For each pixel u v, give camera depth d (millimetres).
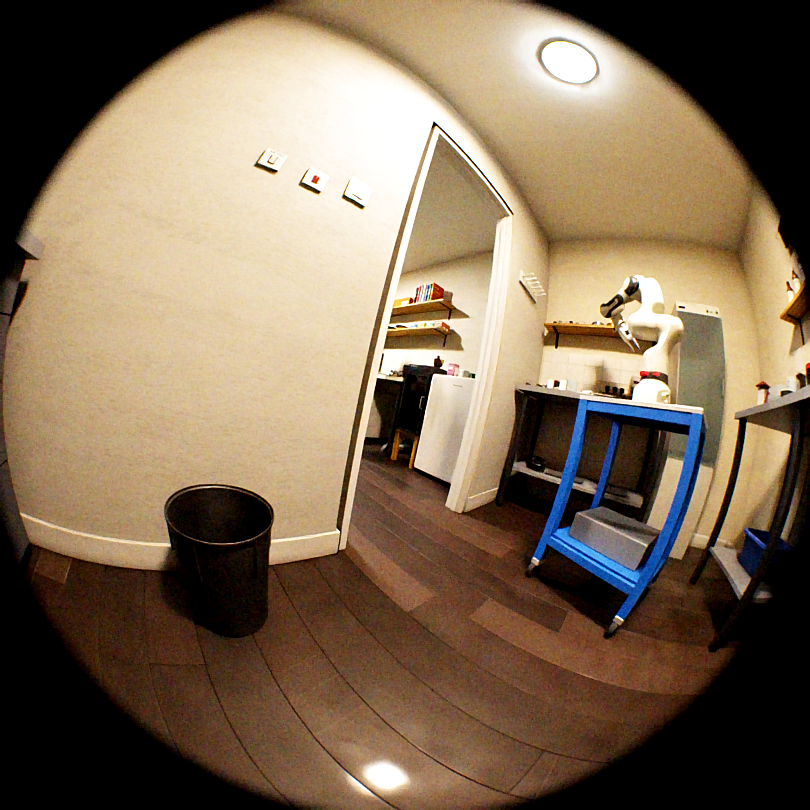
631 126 382
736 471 415
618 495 1099
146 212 265
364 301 748
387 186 705
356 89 473
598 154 758
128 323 320
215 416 510
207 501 460
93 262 202
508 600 656
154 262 330
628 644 313
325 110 454
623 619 372
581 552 651
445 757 119
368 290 750
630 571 470
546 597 657
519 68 381
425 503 1466
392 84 548
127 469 348
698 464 485
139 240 281
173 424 436
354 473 830
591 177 984
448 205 1881
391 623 525
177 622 269
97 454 284
